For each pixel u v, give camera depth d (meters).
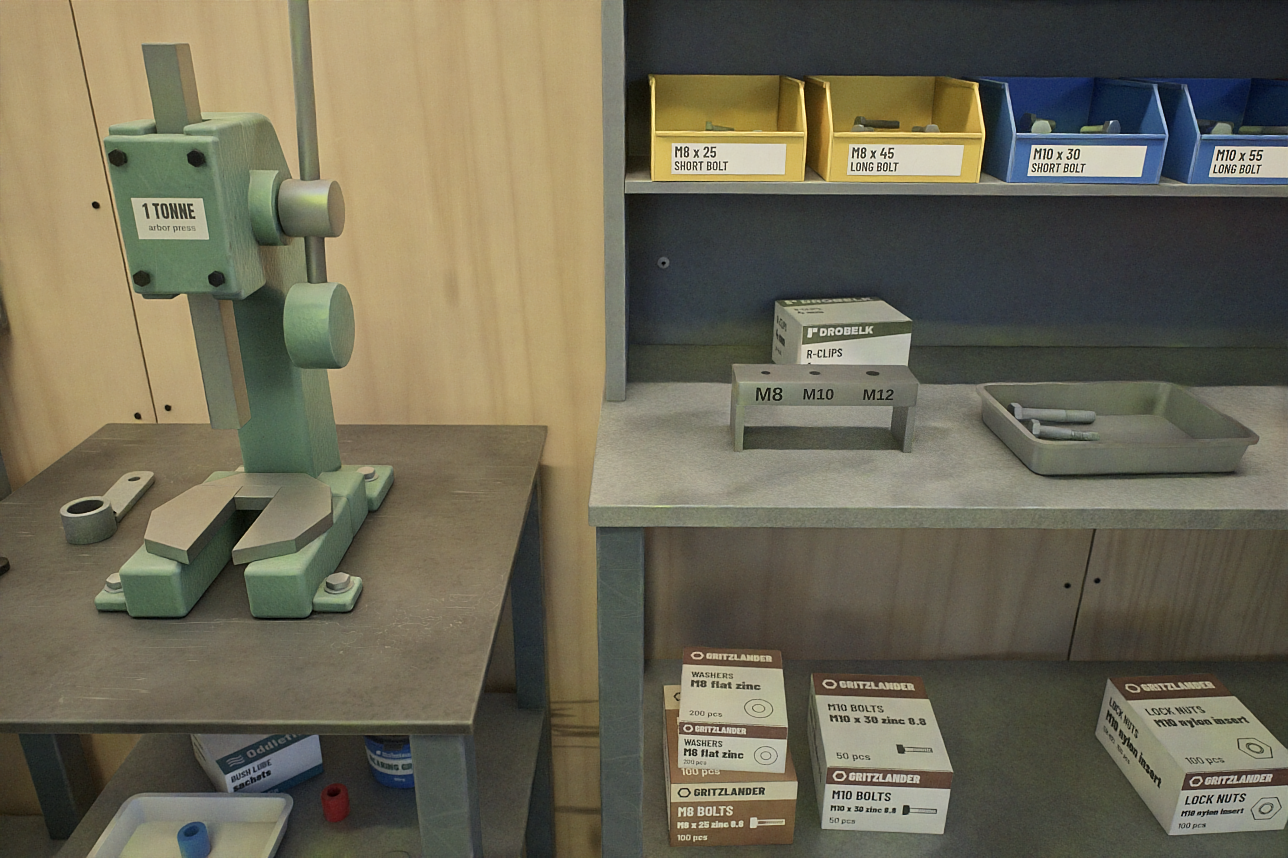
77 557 0.889
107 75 1.052
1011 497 0.791
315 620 0.798
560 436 1.218
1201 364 1.105
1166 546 1.281
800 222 1.103
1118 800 1.082
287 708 0.695
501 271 1.137
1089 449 0.813
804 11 1.018
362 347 1.172
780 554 1.284
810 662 1.312
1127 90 0.958
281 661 0.746
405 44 1.041
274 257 0.825
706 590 1.306
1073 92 1.035
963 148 0.889
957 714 1.215
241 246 0.744
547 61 1.048
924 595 1.309
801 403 0.853
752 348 1.149
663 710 1.129
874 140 0.887
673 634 1.333
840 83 1.031
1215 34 1.027
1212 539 1.277
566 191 1.101
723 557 1.286
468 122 1.072
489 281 1.141
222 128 0.710
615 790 0.899
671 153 0.890
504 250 1.127
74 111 1.067
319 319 0.771
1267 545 1.281
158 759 1.203
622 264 0.931
